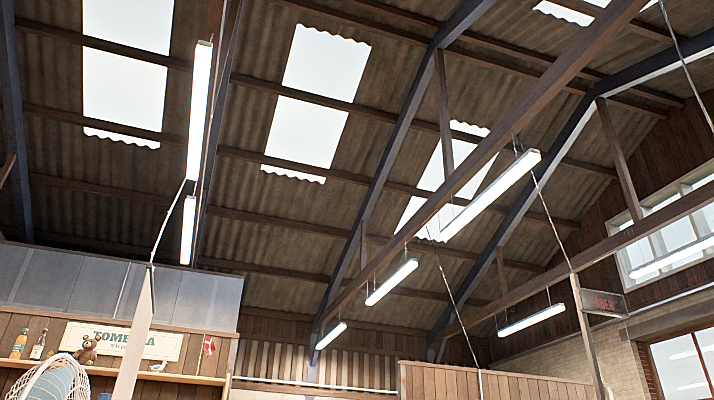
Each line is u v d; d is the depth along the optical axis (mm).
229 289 6709
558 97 7330
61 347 3344
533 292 7478
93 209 7822
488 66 6743
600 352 7884
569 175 8271
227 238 8449
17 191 7026
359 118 7228
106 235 8186
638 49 6272
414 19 6119
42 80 6444
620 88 6565
